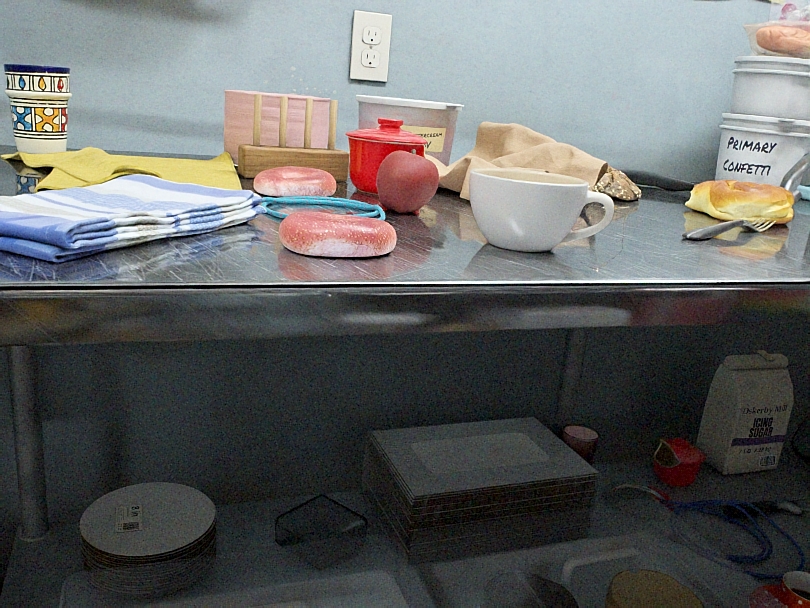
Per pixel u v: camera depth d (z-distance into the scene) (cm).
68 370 126.5
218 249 53.3
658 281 56.7
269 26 120.4
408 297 49.3
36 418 110.9
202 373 134.9
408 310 49.6
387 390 149.5
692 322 58.7
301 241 53.1
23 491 113.2
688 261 65.1
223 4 117.0
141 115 118.0
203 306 44.7
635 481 150.7
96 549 103.5
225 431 140.1
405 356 148.4
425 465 123.5
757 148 135.9
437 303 50.2
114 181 68.1
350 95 128.5
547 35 137.5
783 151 134.7
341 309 47.9
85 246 47.4
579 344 141.1
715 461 159.9
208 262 49.4
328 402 145.7
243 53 120.3
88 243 46.9
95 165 83.9
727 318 59.8
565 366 143.4
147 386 132.1
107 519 110.2
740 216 92.1
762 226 88.1
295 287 46.6
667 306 57.2
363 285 48.2
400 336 146.6
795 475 160.8
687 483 150.0
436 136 109.0
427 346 149.5
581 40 140.2
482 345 154.0
